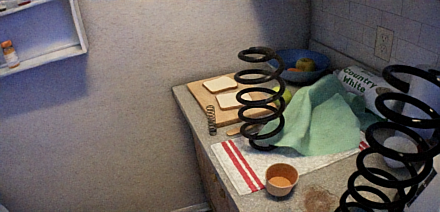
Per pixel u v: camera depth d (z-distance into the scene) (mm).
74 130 1009
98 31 852
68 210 1220
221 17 971
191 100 947
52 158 1036
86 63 894
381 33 755
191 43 989
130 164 1189
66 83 903
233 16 984
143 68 978
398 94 326
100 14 824
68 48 831
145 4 859
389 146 594
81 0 775
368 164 594
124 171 1199
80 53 788
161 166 1254
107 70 935
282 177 588
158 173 1272
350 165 603
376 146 297
